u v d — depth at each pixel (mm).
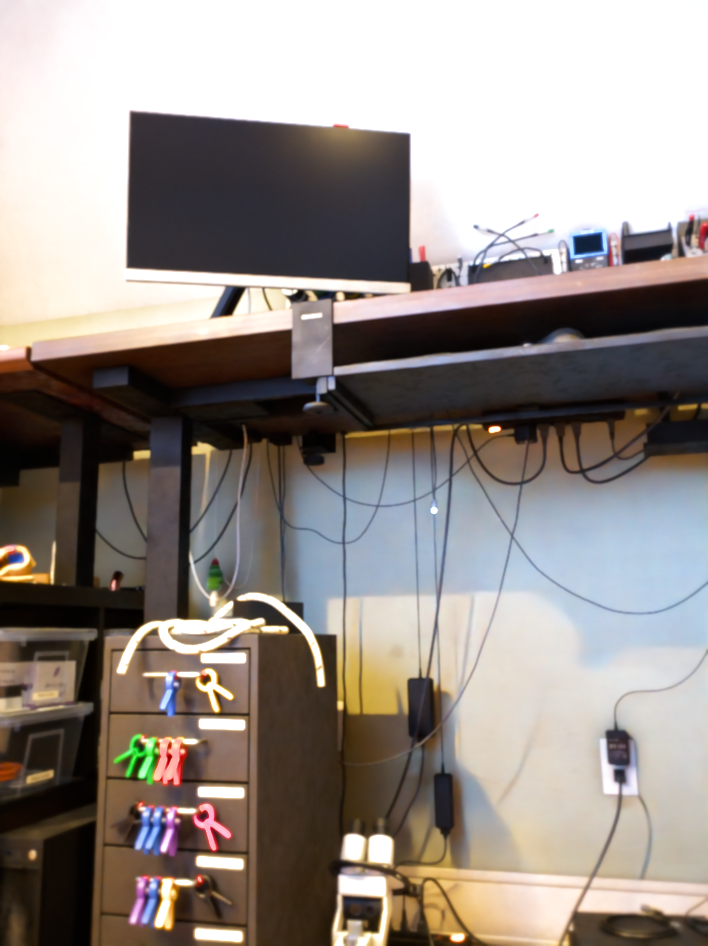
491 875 1808
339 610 2027
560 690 1850
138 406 1656
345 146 1799
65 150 2139
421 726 1840
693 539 1832
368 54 1877
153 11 1910
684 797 1741
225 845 1259
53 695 1531
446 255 2108
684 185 1909
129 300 2355
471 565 1958
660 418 1549
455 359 1263
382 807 1909
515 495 1961
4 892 1332
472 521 1977
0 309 2454
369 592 2015
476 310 1296
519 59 1826
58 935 1340
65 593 1586
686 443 1697
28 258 2339
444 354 1305
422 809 1884
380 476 2063
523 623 1900
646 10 1730
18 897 1324
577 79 1827
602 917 1623
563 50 1800
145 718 1336
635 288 1222
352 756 1950
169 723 1322
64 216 2245
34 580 1636
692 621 1801
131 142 1729
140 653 1360
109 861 1306
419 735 1837
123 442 2069
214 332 1402
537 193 1980
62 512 1781
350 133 1802
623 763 1748
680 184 1909
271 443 2059
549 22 1775
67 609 1721
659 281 1209
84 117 2080
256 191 1766
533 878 1784
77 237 2273
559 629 1875
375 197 1806
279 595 2078
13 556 1634
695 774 1743
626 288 1222
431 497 2017
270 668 1348
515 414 1493
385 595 2002
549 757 1829
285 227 1773
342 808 1876
